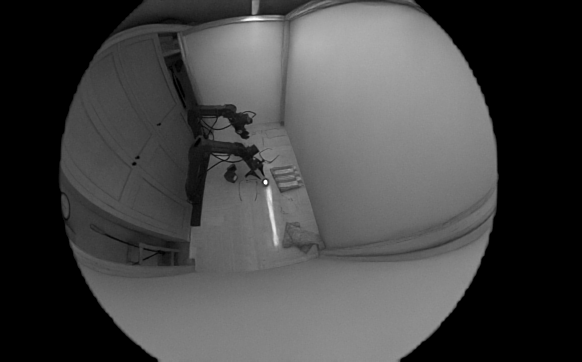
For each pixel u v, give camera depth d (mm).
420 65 79
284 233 663
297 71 616
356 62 220
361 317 65
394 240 191
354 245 353
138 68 438
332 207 500
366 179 294
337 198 455
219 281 337
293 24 456
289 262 578
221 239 628
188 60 561
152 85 690
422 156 135
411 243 131
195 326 70
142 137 692
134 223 535
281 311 127
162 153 970
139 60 404
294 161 963
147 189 742
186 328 59
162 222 853
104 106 245
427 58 57
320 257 573
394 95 161
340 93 327
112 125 361
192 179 566
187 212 1297
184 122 1375
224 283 312
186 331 53
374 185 267
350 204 375
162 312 72
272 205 760
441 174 101
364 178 301
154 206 796
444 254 60
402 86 136
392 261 166
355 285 148
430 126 108
